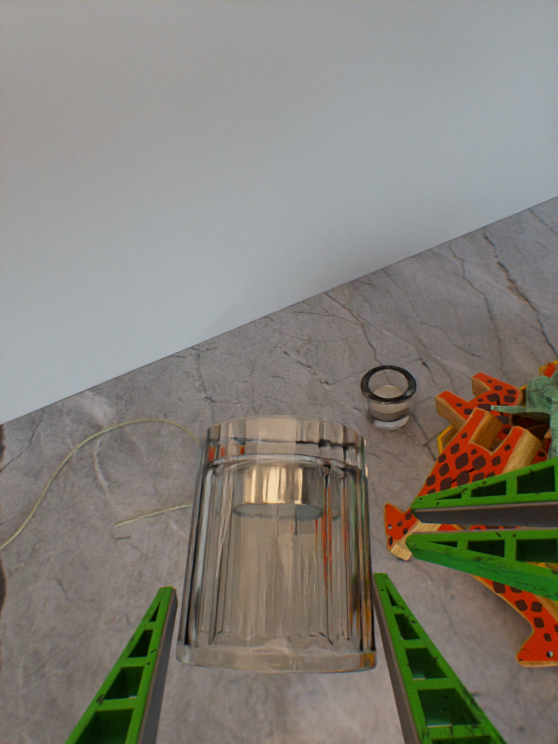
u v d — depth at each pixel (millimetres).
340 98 675
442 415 617
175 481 637
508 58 748
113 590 553
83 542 596
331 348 762
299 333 792
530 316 756
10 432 726
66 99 548
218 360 774
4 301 641
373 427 656
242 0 565
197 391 736
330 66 646
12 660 517
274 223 740
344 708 455
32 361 703
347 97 679
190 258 715
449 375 699
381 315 797
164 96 586
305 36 613
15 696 494
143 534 593
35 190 585
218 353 784
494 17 702
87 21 518
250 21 580
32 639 528
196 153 637
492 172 859
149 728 137
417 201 827
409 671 143
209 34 570
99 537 598
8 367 694
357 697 459
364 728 443
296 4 590
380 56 666
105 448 686
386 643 157
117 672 148
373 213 804
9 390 713
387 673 469
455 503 166
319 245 795
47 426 725
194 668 491
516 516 158
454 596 506
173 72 576
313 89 654
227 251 734
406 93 711
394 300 818
